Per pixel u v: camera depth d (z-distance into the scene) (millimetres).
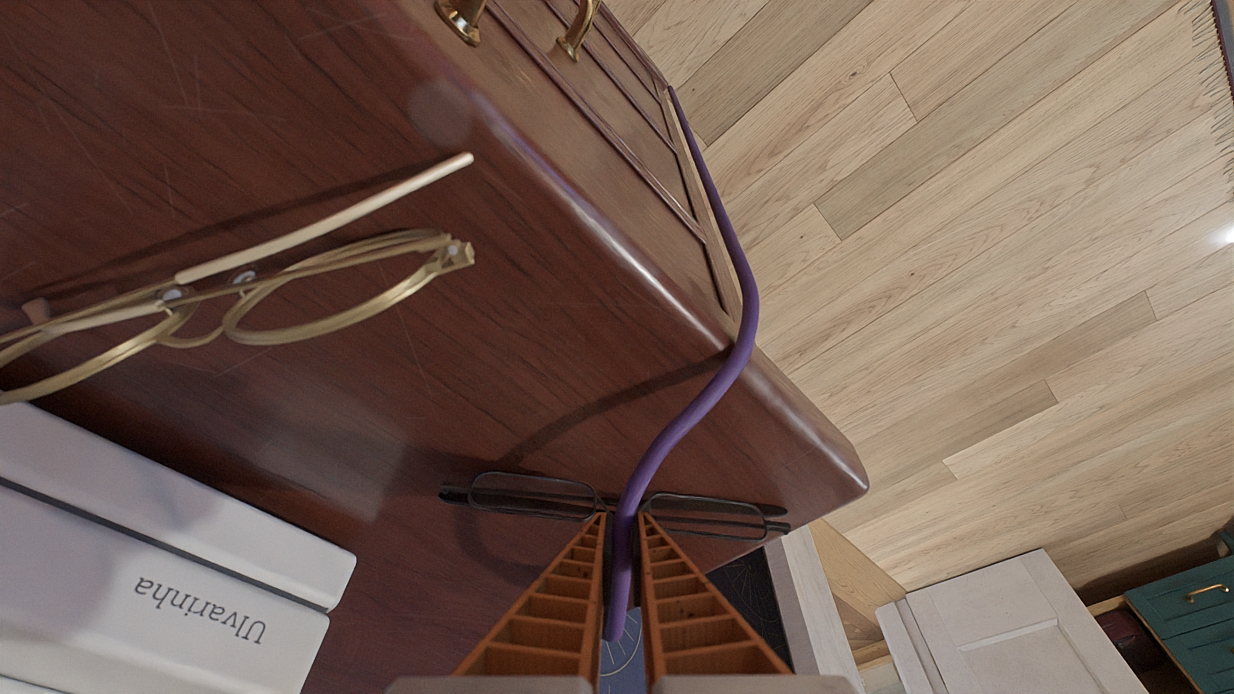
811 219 1182
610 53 604
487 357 166
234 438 185
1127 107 1053
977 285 1287
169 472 182
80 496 161
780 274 1262
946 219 1187
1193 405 1530
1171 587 1853
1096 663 1643
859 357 1411
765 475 200
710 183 272
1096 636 1683
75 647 145
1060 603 1789
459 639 271
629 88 548
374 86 121
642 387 174
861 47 986
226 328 110
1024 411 1535
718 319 172
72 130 125
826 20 960
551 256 146
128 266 146
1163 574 2052
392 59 117
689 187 439
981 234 1209
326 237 142
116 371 167
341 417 180
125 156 129
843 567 1988
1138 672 2045
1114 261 1254
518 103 142
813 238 1209
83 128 125
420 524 215
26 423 161
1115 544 1930
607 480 201
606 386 174
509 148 130
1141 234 1214
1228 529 1886
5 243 142
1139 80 1025
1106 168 1124
